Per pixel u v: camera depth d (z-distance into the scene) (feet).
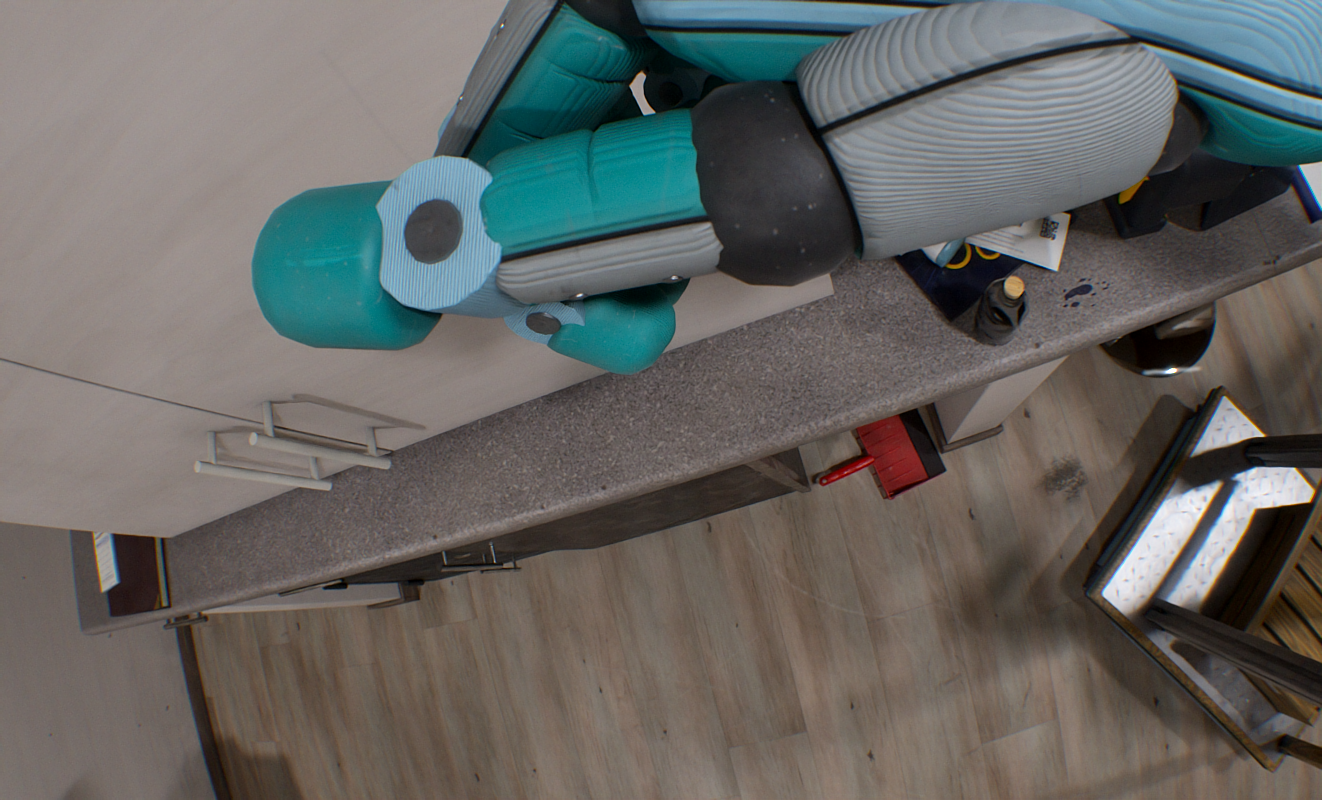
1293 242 1.452
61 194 0.661
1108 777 3.866
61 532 5.616
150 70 0.565
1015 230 1.734
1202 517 3.565
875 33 0.174
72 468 1.541
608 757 5.169
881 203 0.193
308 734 6.175
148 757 5.616
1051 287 1.736
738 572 5.130
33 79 0.472
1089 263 1.706
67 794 4.327
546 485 2.124
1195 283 1.577
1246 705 3.149
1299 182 1.429
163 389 1.313
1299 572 2.841
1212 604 3.424
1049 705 4.174
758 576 5.077
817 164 0.192
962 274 1.805
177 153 0.710
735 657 5.016
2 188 0.583
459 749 5.594
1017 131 0.169
